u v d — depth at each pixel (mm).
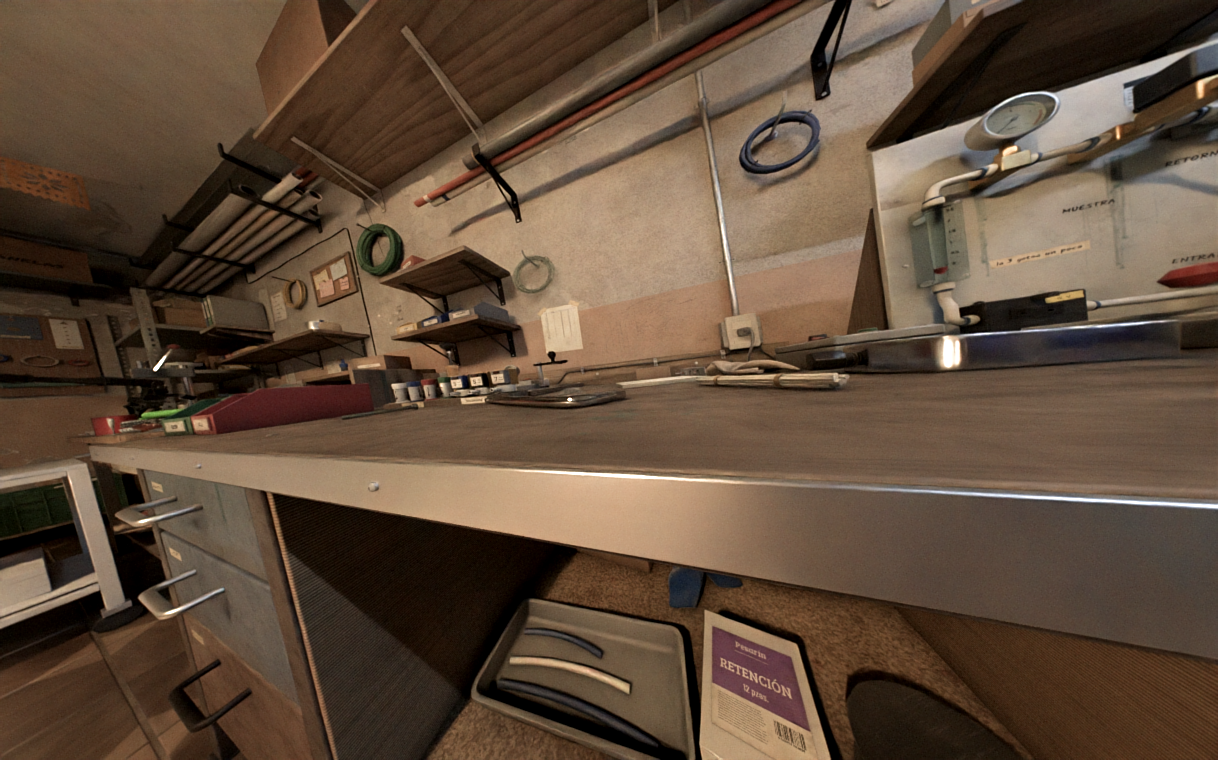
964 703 288
